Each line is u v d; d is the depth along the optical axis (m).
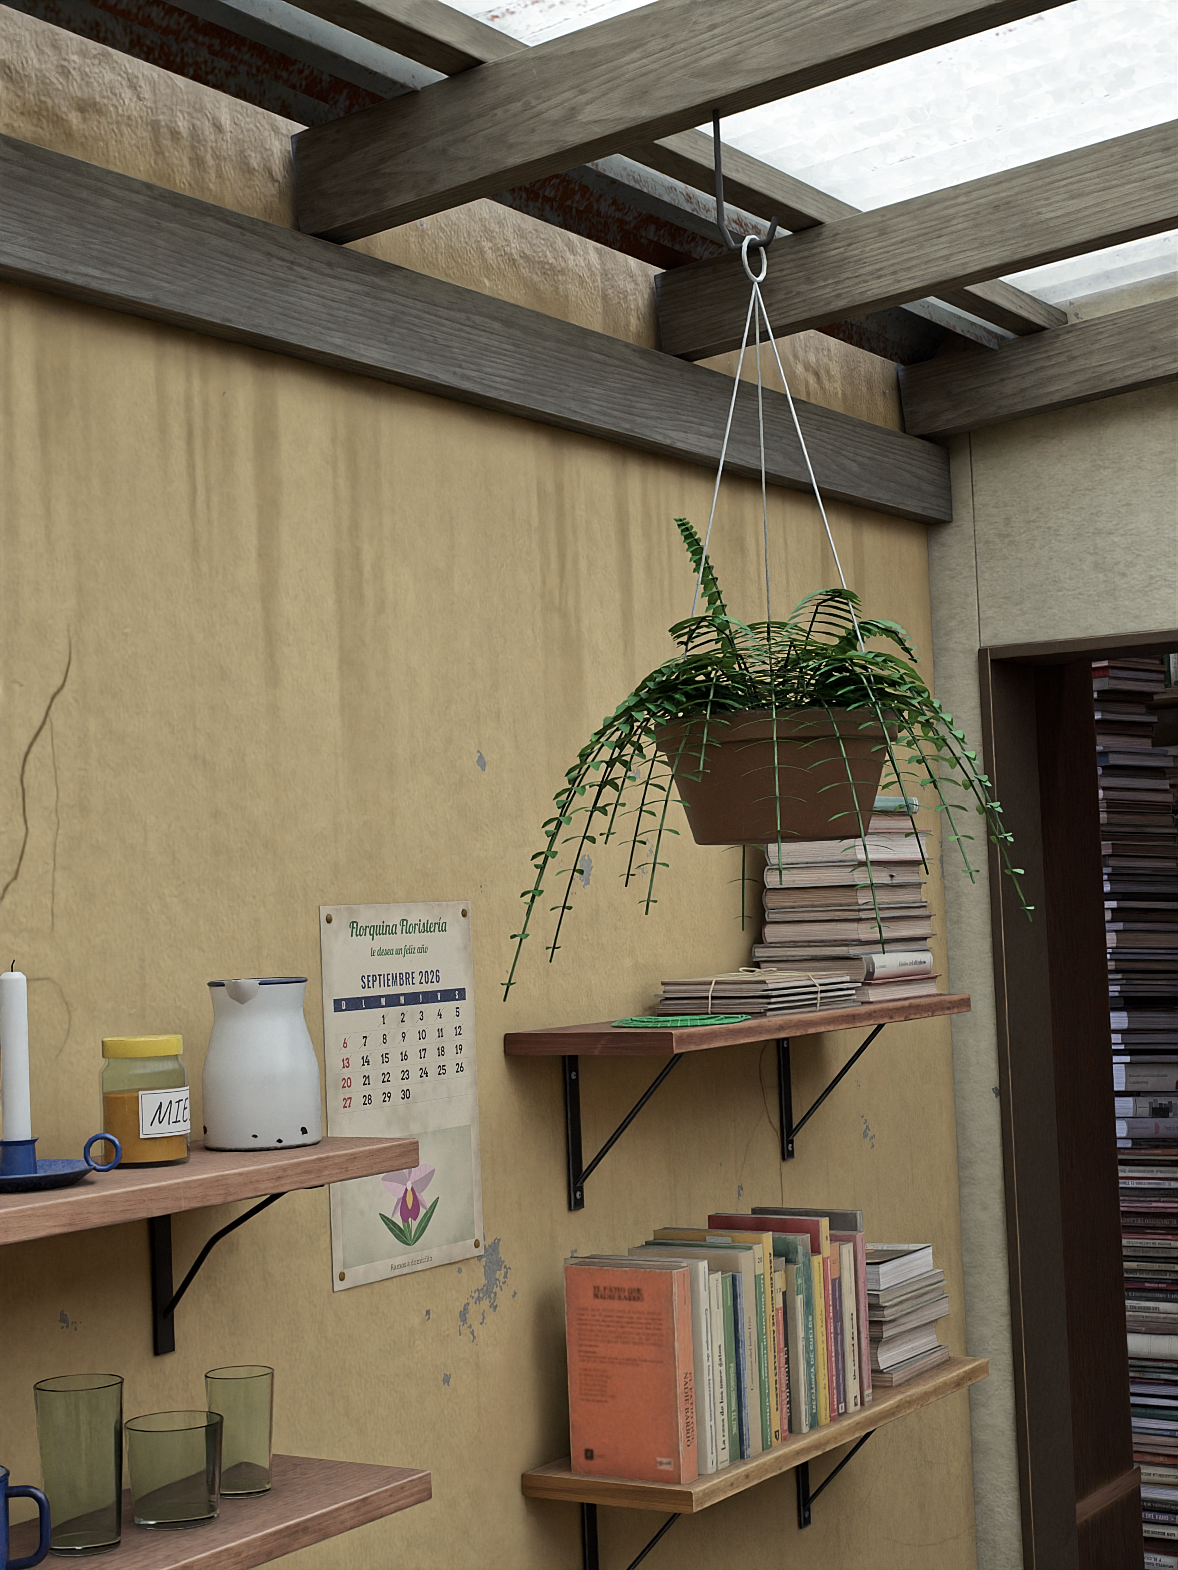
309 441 2.360
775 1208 2.921
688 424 2.909
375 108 2.302
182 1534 1.894
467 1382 2.483
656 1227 2.813
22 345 2.042
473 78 2.242
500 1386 2.531
